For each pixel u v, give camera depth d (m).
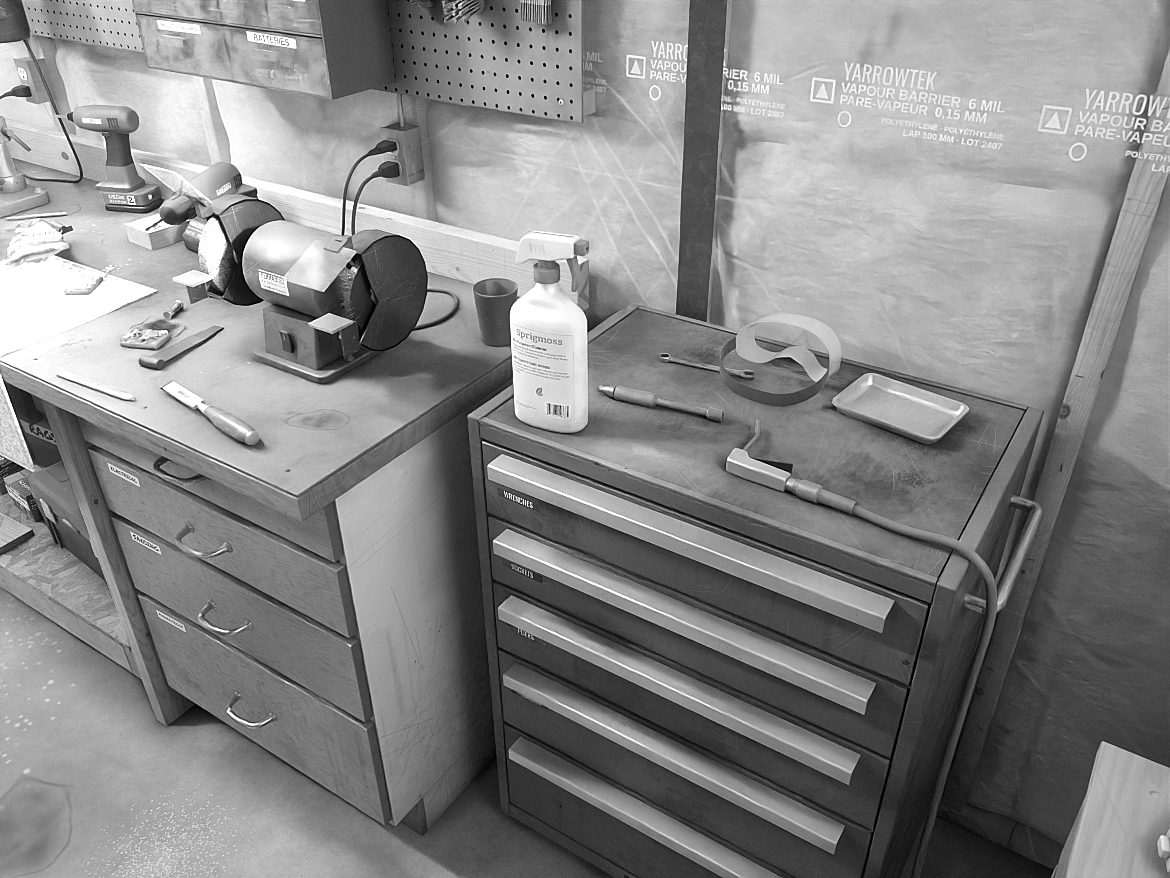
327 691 1.600
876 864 1.310
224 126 2.153
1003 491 1.190
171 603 1.798
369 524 1.429
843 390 1.373
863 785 1.254
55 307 1.738
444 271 1.848
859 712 1.152
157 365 1.533
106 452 1.677
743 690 1.298
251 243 1.474
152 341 1.605
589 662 1.461
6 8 2.077
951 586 1.043
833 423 1.332
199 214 1.487
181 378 1.518
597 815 1.647
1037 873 1.764
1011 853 1.798
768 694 1.275
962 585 1.080
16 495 2.328
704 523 1.200
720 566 1.169
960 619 1.189
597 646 1.398
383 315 1.426
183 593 1.746
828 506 1.170
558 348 1.242
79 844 1.834
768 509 1.166
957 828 1.844
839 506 1.149
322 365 1.508
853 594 1.099
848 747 1.237
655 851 1.598
